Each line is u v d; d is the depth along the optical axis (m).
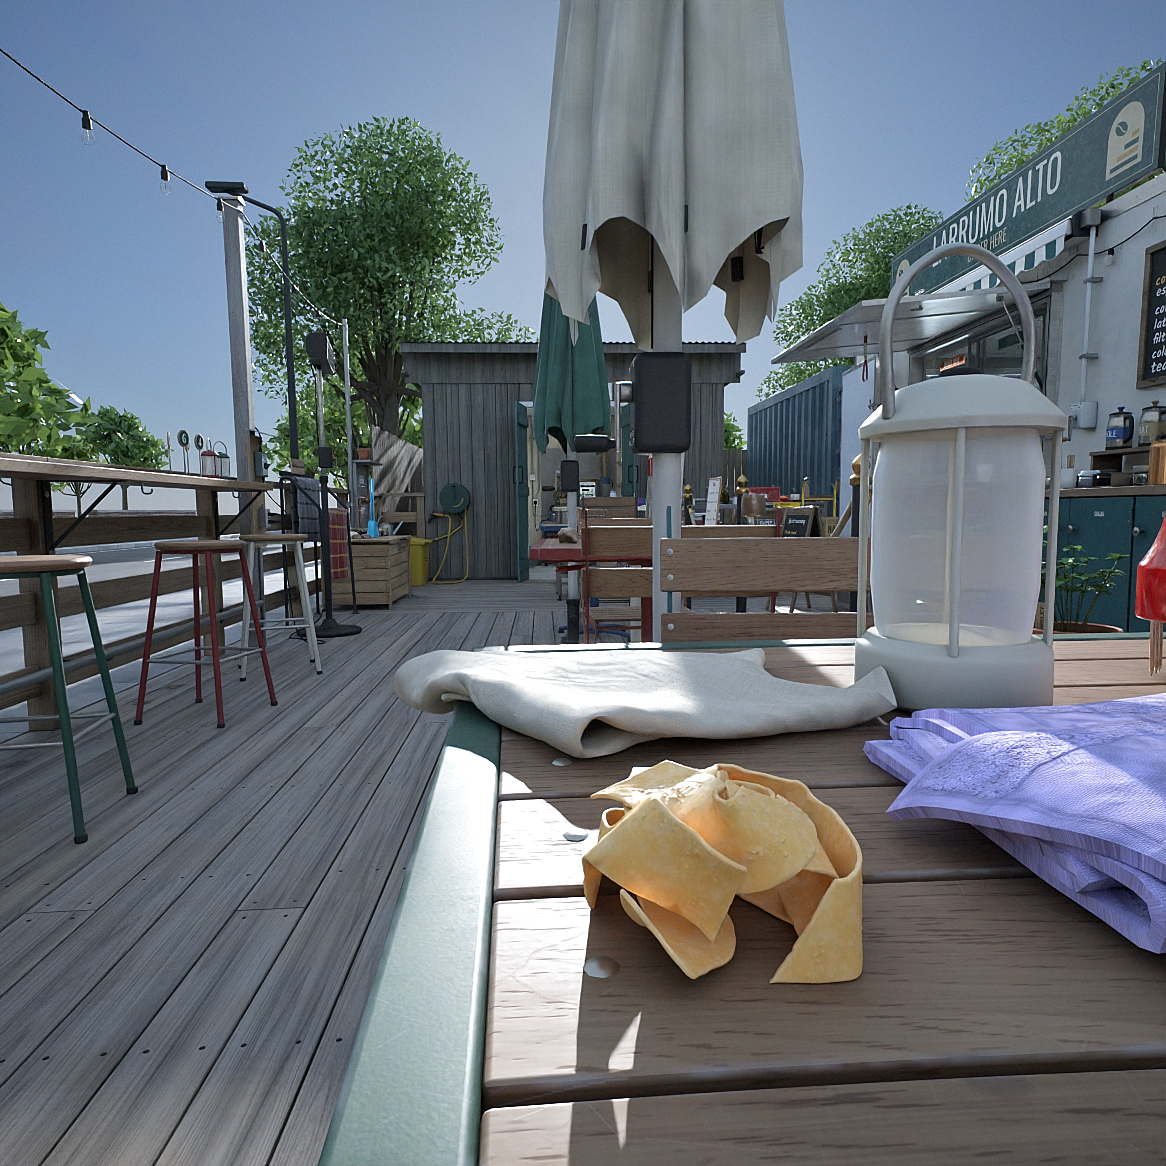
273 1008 1.390
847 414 6.470
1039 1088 0.143
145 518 3.975
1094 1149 0.130
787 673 0.492
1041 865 0.212
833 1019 0.161
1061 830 0.196
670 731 0.330
